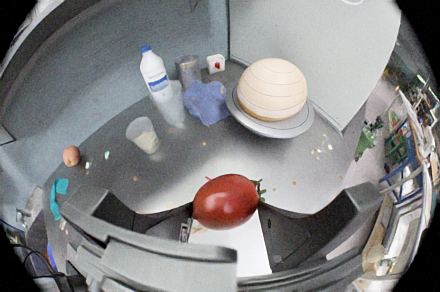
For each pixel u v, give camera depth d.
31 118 0.174
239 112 0.328
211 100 0.438
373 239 0.490
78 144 0.417
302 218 0.052
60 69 0.203
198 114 0.404
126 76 0.411
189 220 0.114
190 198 0.302
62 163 0.364
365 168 1.060
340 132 0.358
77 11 0.105
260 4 0.302
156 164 0.351
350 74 0.232
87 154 0.381
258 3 0.303
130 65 0.392
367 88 0.203
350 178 1.041
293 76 0.248
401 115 1.562
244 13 0.377
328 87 0.321
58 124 0.297
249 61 0.542
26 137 0.172
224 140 0.378
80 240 0.216
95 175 0.336
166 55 0.456
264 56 0.461
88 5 0.120
